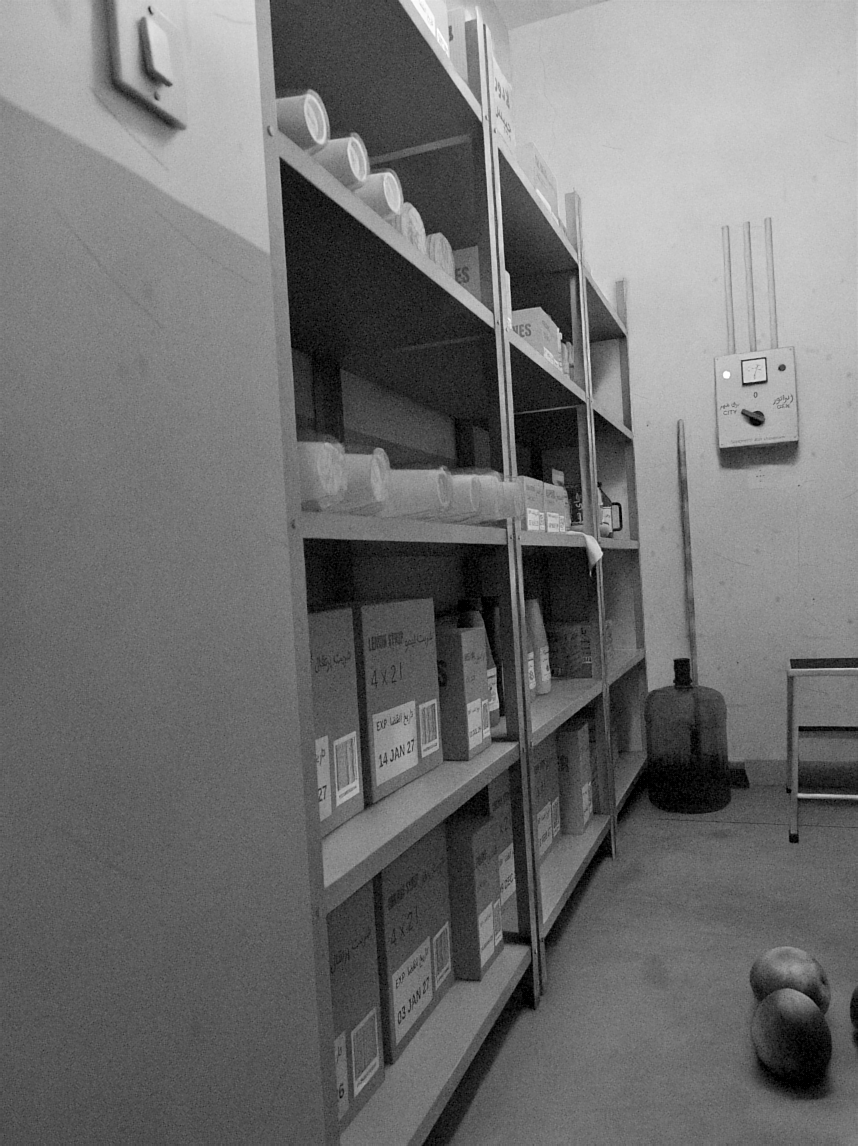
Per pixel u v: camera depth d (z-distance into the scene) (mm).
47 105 608
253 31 869
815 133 3050
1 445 557
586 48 3318
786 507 3124
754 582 3170
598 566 2478
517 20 3366
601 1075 1432
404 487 1189
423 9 1482
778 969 1545
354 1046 1163
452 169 1821
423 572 2304
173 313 727
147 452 688
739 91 3132
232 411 800
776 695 3157
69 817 594
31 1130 551
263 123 893
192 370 747
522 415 2593
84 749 610
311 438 1774
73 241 625
